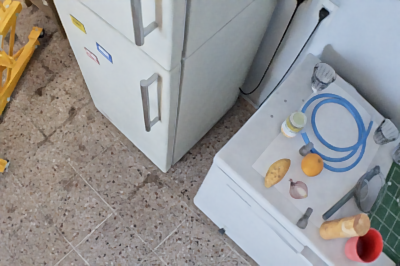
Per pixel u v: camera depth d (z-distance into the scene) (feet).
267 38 4.701
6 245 5.781
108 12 2.894
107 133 6.524
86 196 6.076
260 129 3.400
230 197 3.895
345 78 3.953
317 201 3.067
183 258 5.560
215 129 6.430
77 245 5.746
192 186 6.039
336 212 3.005
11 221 5.954
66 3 3.558
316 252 2.908
